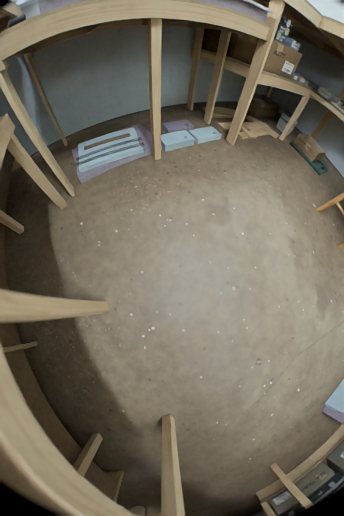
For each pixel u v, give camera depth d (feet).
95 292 2.028
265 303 2.098
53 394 1.407
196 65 2.440
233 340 1.912
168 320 1.974
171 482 0.418
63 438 0.844
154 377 1.697
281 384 1.651
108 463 0.991
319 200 2.905
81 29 0.991
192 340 1.899
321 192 3.016
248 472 0.920
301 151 3.372
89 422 1.317
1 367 0.340
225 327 1.971
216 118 3.638
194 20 0.718
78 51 1.426
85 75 2.000
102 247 2.247
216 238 2.394
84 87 2.247
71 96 2.277
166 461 0.680
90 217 2.398
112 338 1.841
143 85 2.844
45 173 2.712
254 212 2.603
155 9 0.527
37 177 1.653
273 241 2.441
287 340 1.905
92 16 0.416
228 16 0.661
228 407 1.548
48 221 2.337
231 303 2.085
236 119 2.651
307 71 2.302
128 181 2.668
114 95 2.789
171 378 1.704
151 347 1.840
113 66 2.092
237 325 1.984
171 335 1.910
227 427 1.409
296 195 2.858
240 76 3.251
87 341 1.790
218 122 3.559
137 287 2.094
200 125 3.427
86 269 2.124
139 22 1.264
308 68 2.193
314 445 0.969
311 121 3.437
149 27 0.766
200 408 1.546
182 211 2.514
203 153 3.024
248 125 3.357
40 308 0.727
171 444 0.916
